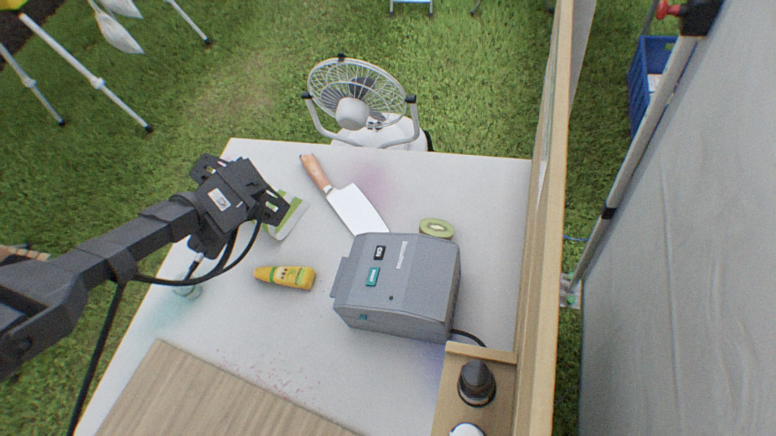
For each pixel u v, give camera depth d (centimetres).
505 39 210.1
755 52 45.0
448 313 57.3
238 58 239.2
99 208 197.4
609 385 86.3
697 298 52.1
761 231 40.2
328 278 72.1
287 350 66.7
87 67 260.2
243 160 53.4
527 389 28.4
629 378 74.3
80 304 33.6
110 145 218.4
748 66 46.2
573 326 134.6
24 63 278.4
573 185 161.2
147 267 173.9
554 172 32.3
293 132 201.5
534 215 46.8
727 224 47.0
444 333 57.3
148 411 64.2
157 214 42.9
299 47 235.0
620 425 75.9
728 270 45.5
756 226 41.1
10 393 155.2
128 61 258.2
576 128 174.3
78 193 204.6
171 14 276.9
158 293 76.2
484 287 66.7
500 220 72.3
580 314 136.1
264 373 65.4
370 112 112.0
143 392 65.9
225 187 49.6
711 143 53.5
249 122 209.5
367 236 62.7
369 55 220.0
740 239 43.8
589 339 112.0
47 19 309.9
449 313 58.4
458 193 76.6
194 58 247.4
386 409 59.8
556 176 32.1
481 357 45.8
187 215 44.1
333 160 85.7
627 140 167.2
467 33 213.9
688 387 51.4
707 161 54.1
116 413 64.9
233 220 48.7
